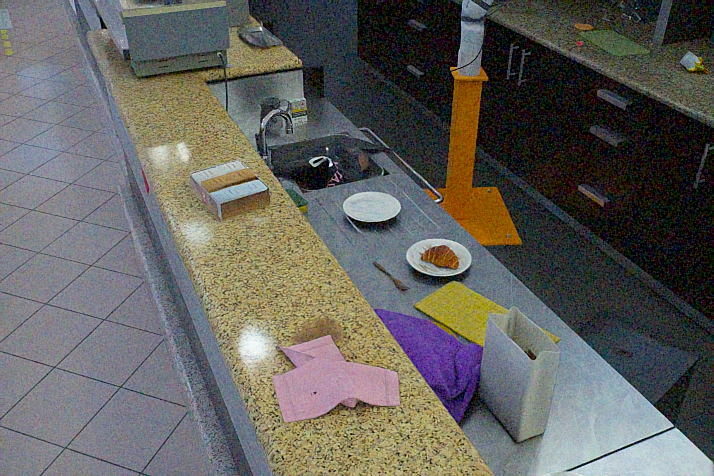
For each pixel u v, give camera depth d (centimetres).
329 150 229.0
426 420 112.7
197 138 197.5
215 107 215.4
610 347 204.1
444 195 359.8
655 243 281.7
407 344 137.8
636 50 298.7
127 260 338.5
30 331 296.3
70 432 251.8
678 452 127.7
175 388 269.2
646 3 344.0
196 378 215.7
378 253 179.1
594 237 323.8
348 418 113.0
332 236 185.6
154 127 203.4
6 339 292.3
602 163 299.0
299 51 543.6
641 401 137.8
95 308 308.7
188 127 203.5
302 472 104.4
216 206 159.9
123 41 230.1
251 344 127.3
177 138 197.5
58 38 609.5
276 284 142.1
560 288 298.0
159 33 225.2
